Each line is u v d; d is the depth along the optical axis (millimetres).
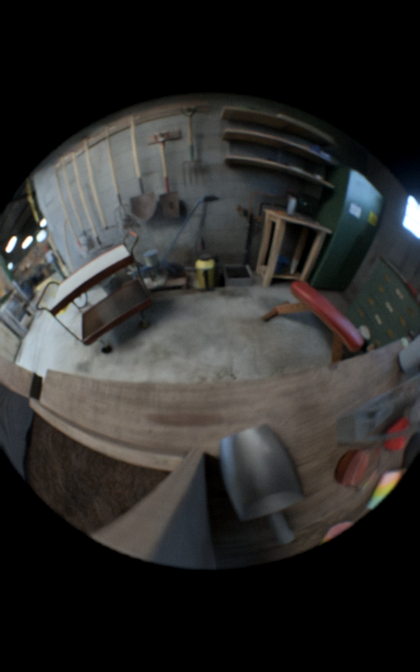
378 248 713
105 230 1133
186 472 79
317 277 1431
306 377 211
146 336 1299
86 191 604
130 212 1045
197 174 807
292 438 156
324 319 842
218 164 714
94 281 709
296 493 78
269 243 1504
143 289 1236
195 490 62
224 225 1328
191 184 900
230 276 1651
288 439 156
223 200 1072
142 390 211
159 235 1365
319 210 961
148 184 820
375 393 158
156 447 154
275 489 103
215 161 683
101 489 69
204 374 1081
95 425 164
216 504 100
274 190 916
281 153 494
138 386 214
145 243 1421
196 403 200
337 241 962
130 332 1334
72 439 118
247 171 766
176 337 1281
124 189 789
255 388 209
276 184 848
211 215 1221
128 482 94
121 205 883
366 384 177
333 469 100
